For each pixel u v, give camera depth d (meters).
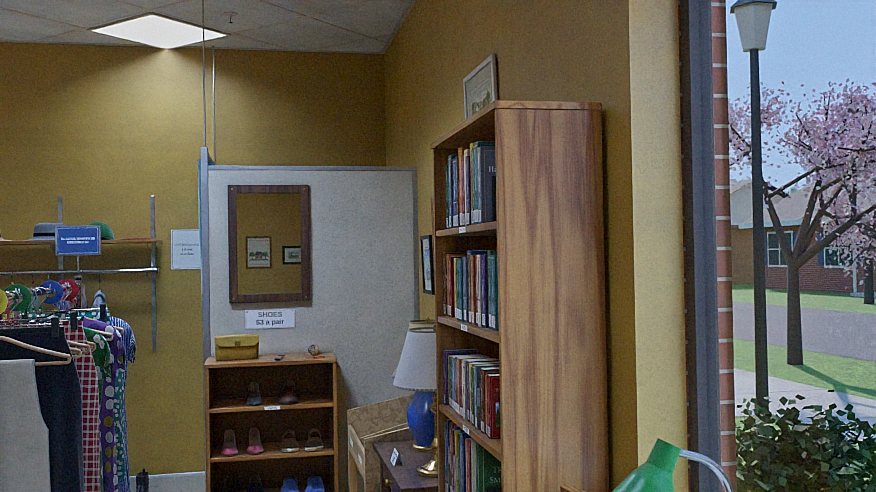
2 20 4.864
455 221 2.604
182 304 5.509
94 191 5.412
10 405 2.560
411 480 2.897
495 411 2.238
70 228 3.733
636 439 1.970
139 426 5.442
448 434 2.738
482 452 2.385
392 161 5.515
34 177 5.341
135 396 5.440
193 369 5.516
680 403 1.986
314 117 5.704
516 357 2.042
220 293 4.433
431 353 2.886
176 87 5.525
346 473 4.549
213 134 5.568
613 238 2.082
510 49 2.907
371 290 4.594
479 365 2.372
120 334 3.617
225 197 4.446
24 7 4.625
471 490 2.460
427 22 4.317
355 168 4.584
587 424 2.076
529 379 2.048
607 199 2.115
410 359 2.913
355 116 5.760
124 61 5.463
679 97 2.000
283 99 5.664
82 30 5.103
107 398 3.408
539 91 2.614
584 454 2.073
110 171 5.434
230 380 4.426
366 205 4.597
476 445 2.393
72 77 5.397
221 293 4.434
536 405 2.050
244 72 5.615
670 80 1.996
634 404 1.978
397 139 5.303
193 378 5.515
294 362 4.199
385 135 5.800
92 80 5.421
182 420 5.497
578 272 2.078
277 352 4.487
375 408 4.223
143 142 5.478
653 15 1.990
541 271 2.059
